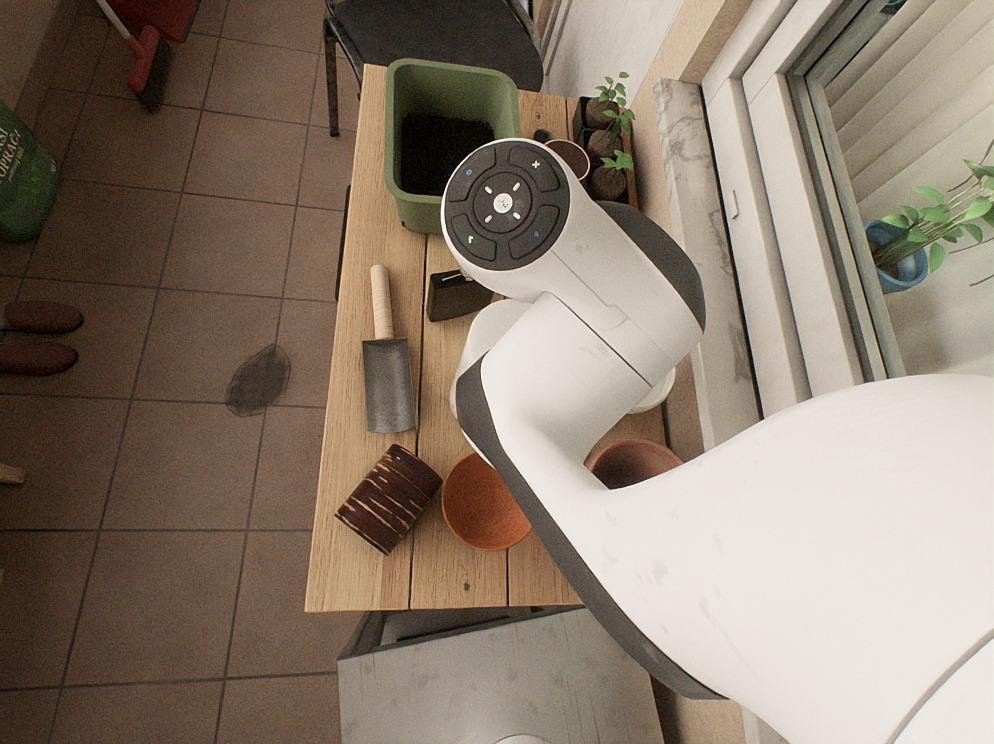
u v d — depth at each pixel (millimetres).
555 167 254
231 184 1589
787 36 625
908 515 97
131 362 1358
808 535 111
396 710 590
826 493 113
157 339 1390
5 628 1123
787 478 123
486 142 822
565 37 1670
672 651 150
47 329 1318
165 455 1300
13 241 1387
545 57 1872
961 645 81
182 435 1324
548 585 632
